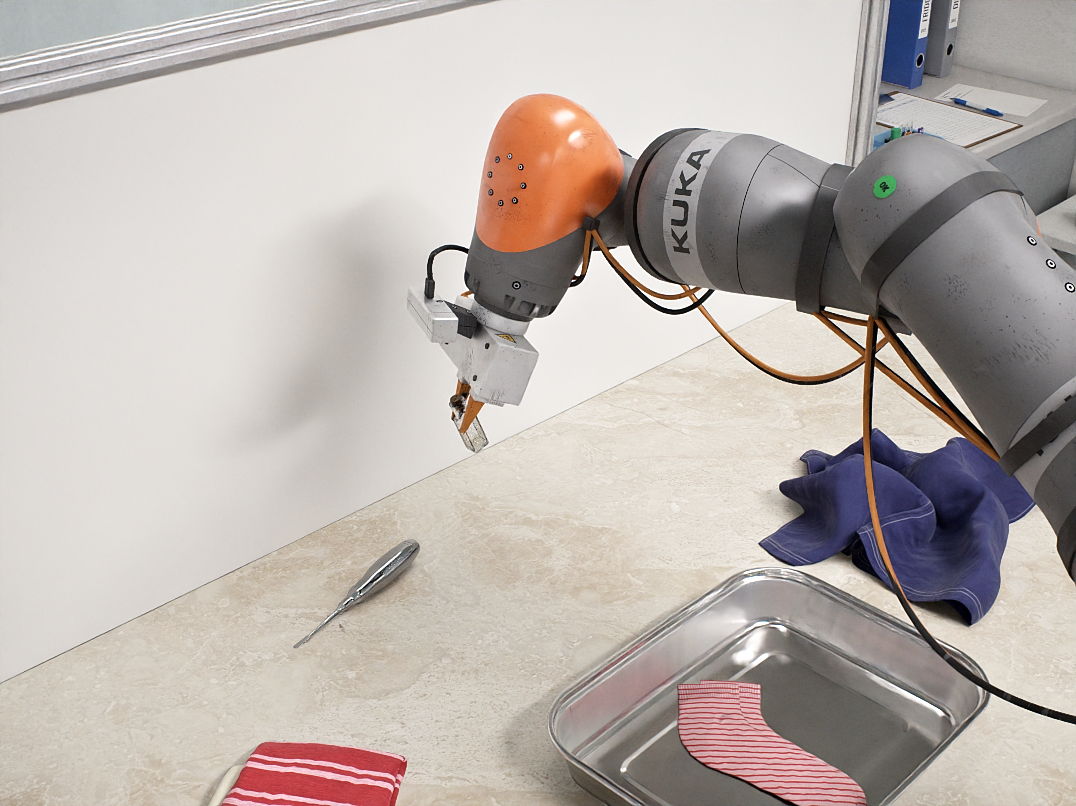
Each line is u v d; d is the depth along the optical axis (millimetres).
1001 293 949
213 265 1413
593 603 1532
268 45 1365
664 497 1718
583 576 1576
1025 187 3019
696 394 1947
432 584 1562
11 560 1368
